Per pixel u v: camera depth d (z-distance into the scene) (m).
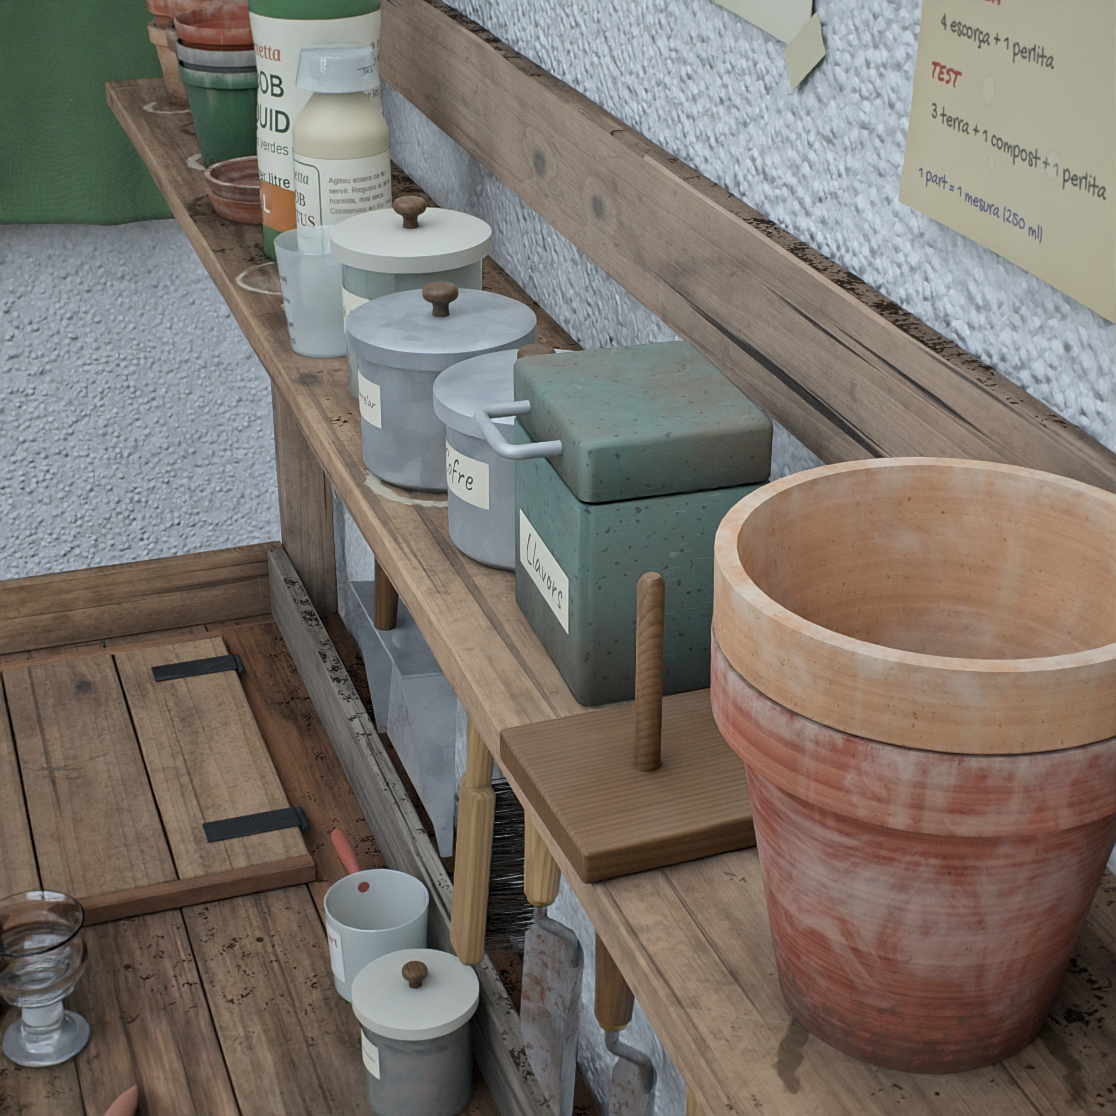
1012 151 0.715
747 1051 0.622
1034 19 0.691
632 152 1.016
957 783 0.536
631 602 0.792
